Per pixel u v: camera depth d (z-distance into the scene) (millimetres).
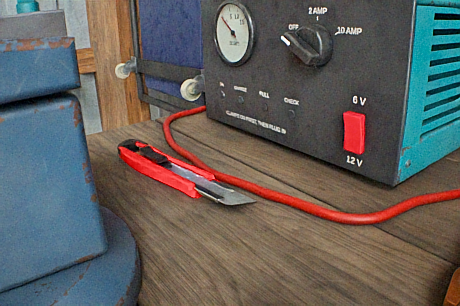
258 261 207
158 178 303
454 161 327
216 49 388
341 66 275
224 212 258
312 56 266
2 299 140
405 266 197
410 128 256
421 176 300
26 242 144
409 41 227
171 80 943
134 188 295
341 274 194
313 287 186
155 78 1016
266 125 364
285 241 225
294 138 337
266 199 274
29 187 139
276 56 328
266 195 270
